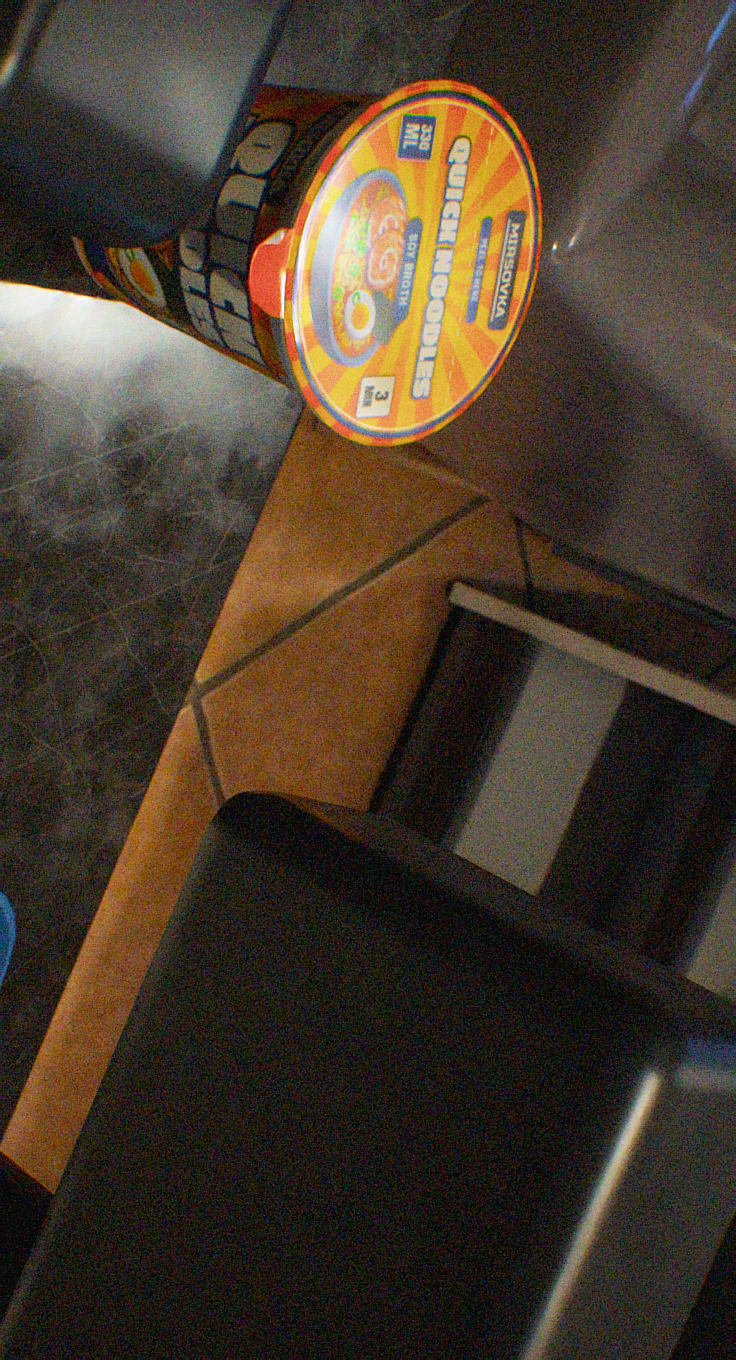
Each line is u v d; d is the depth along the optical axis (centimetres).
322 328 52.1
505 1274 20.5
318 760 210.0
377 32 64.6
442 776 206.8
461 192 53.9
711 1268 218.1
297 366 52.0
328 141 51.1
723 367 108.4
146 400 63.2
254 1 37.2
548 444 128.1
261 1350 22.1
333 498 198.1
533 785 215.4
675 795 231.9
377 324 53.4
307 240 50.7
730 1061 21.1
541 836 219.8
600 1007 20.6
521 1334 20.4
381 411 54.7
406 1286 21.2
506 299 56.7
